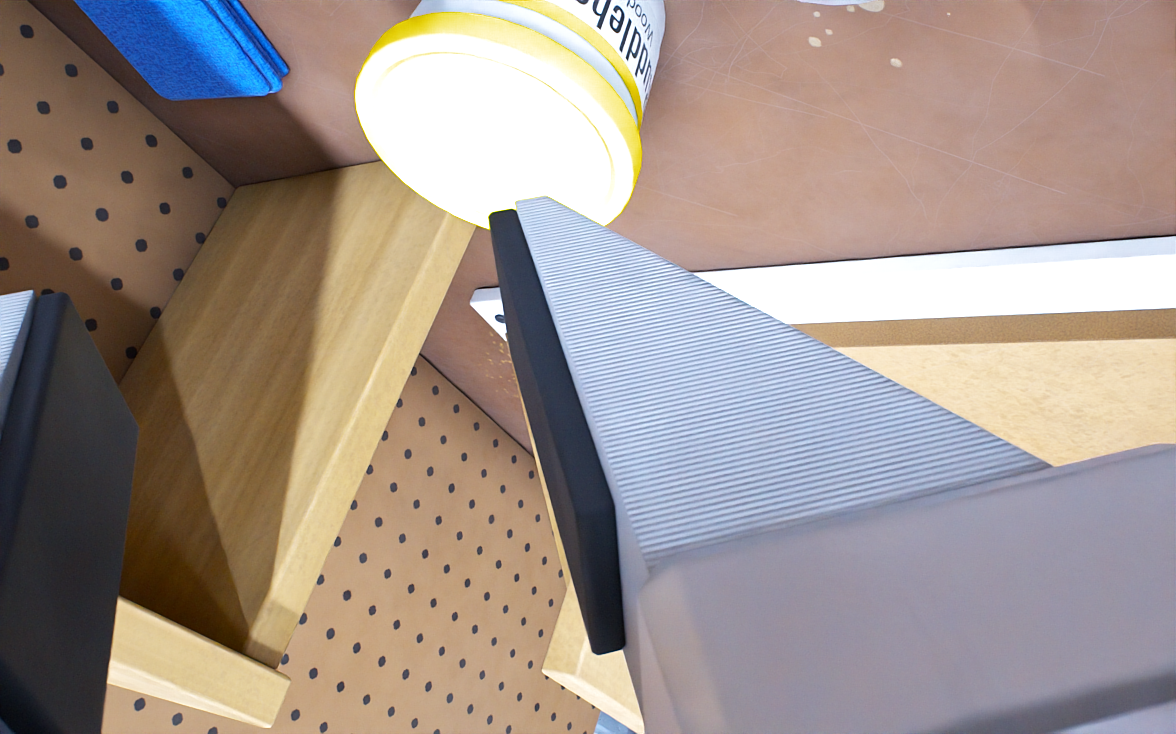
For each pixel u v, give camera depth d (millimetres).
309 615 621
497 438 769
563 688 831
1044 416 488
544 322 61
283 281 497
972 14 343
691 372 54
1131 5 322
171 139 551
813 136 414
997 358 459
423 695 699
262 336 479
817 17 362
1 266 477
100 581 62
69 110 505
